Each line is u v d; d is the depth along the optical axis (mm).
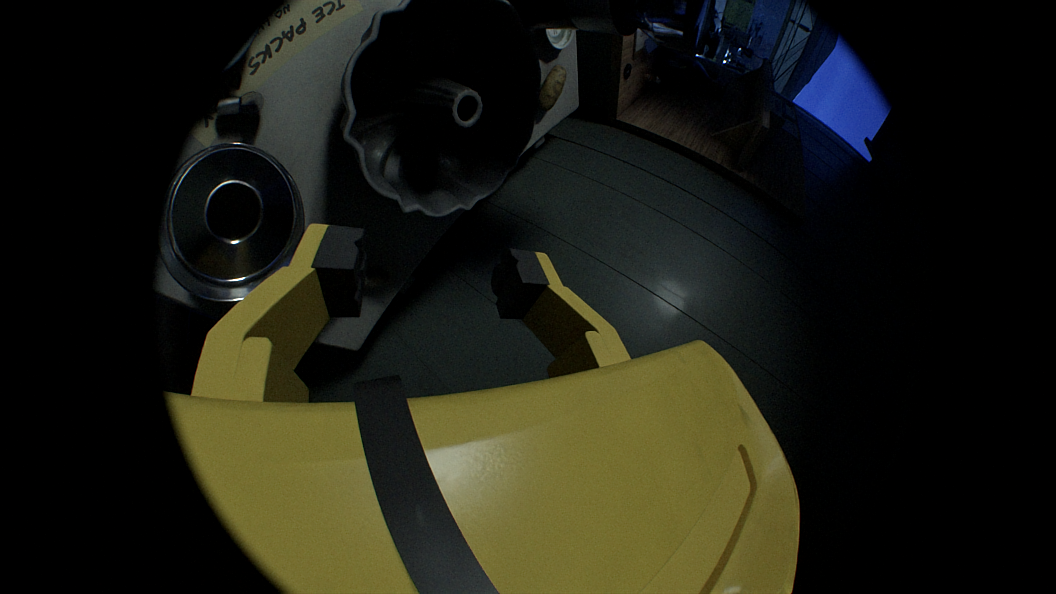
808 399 304
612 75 448
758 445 52
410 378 431
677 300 415
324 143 160
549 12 167
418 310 477
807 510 217
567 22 179
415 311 477
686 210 477
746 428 57
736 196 476
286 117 110
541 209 519
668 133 530
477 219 534
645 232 470
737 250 431
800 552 175
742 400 65
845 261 373
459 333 449
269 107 89
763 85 417
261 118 89
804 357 335
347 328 312
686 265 436
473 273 487
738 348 369
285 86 90
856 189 435
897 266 316
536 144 487
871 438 213
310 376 462
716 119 545
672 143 526
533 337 430
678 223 468
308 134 139
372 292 329
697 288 418
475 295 471
